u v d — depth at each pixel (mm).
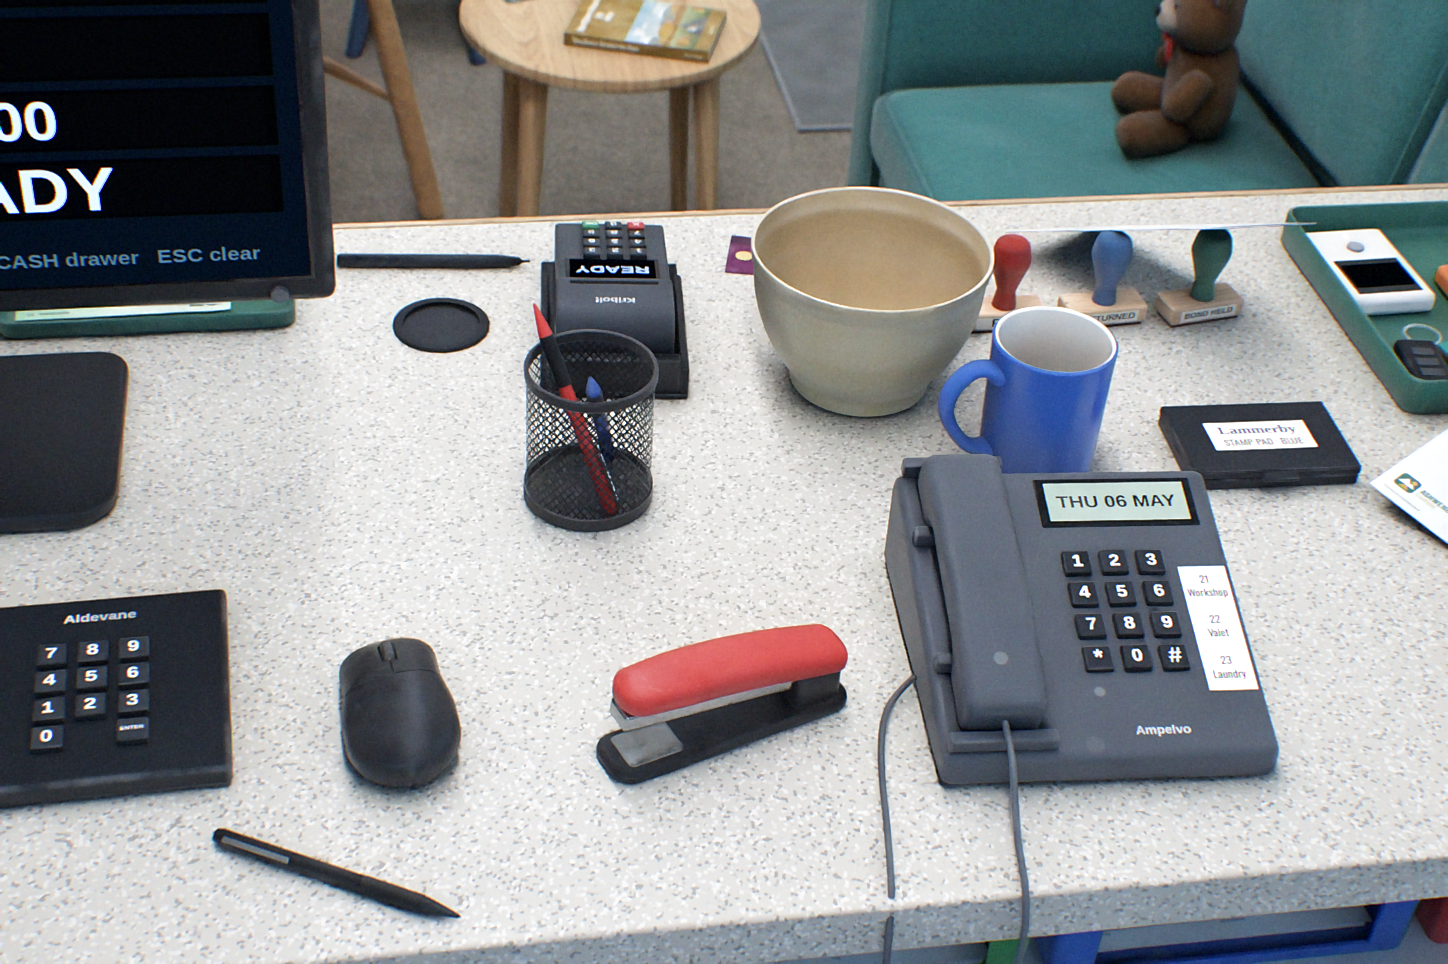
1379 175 2605
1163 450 1430
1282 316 1574
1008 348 1392
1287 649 1275
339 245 1579
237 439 1382
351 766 1154
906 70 2956
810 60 3917
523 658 1230
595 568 1298
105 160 1249
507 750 1170
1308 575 1332
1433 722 1231
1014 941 1366
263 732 1170
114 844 1100
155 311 1486
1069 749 1159
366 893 1077
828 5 4111
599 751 1164
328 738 1170
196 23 1207
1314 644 1280
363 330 1491
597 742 1179
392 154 3564
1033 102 2881
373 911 1074
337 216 3394
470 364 1465
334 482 1351
